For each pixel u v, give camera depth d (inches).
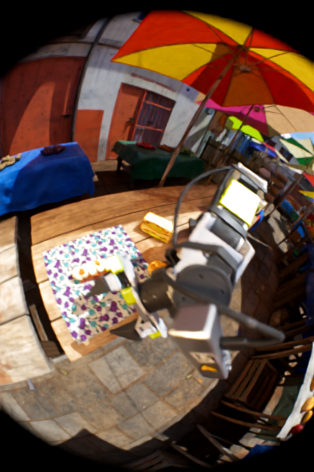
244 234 7.09
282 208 223.92
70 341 8.36
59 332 8.41
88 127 65.67
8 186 23.53
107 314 11.40
